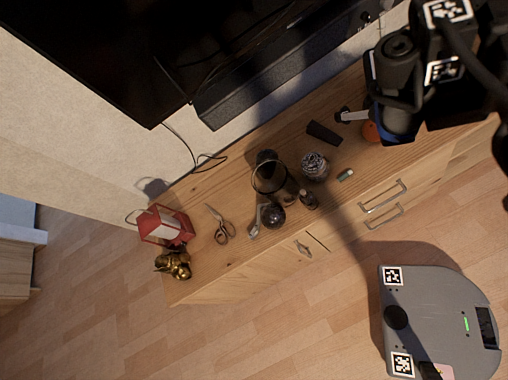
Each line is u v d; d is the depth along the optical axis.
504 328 0.886
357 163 0.759
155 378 1.315
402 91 0.289
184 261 0.837
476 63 0.198
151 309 1.476
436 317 0.842
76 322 1.663
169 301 0.838
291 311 1.177
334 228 0.891
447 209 1.081
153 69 0.623
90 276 1.768
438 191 1.119
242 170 0.918
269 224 0.715
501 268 0.946
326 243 0.994
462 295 0.837
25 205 2.125
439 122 0.275
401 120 0.297
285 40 0.729
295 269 1.118
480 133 0.891
